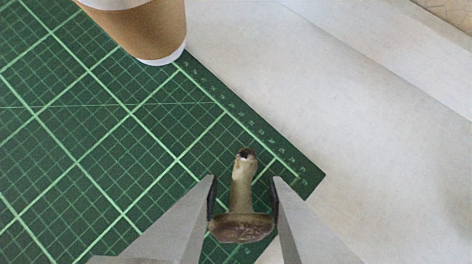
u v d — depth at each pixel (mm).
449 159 182
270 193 154
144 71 190
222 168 173
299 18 210
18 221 159
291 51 201
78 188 166
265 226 138
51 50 192
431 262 163
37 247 156
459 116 192
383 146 183
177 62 193
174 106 183
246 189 154
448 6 149
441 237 168
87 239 158
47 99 181
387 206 172
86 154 172
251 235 136
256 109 187
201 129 180
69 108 180
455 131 188
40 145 173
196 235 104
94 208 163
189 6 209
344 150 181
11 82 184
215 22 206
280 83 194
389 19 163
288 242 100
